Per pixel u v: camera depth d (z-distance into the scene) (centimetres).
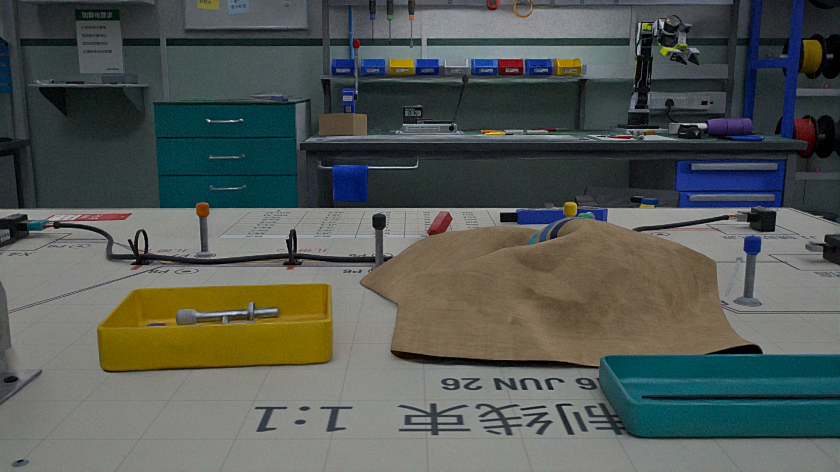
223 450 39.2
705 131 328.3
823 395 44.8
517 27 370.7
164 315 59.0
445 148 304.6
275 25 368.5
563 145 304.6
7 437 40.7
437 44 372.1
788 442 40.1
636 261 55.8
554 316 53.8
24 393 46.4
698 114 379.0
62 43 371.3
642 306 54.5
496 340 51.3
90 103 376.8
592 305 53.5
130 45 371.6
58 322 60.1
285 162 330.8
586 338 53.0
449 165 383.4
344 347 54.4
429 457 38.5
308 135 367.5
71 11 368.4
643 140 309.3
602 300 53.8
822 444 39.8
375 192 385.9
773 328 58.5
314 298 60.0
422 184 385.2
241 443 40.0
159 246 87.7
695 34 371.7
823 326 59.0
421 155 308.4
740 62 374.3
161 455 38.7
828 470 37.2
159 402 45.1
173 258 78.9
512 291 54.7
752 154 308.9
